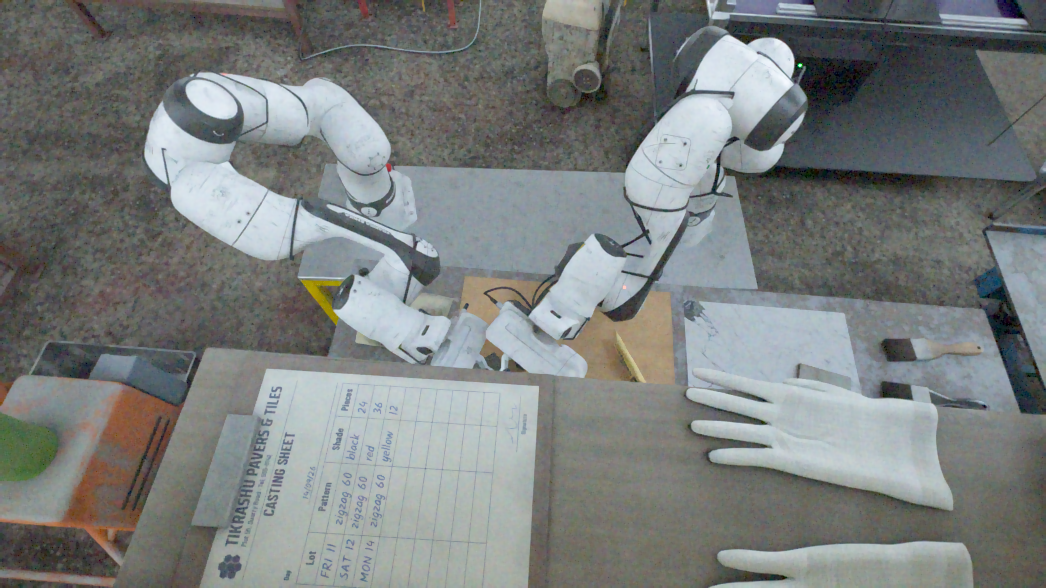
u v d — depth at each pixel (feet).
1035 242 4.384
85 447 3.205
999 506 1.579
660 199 2.588
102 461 3.291
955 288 7.230
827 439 1.642
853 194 7.929
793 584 1.434
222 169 2.550
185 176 2.443
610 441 1.629
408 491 1.529
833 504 1.566
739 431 1.610
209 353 1.716
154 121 2.471
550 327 2.694
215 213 2.494
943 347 3.683
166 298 6.765
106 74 8.555
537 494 1.538
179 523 1.484
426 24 9.384
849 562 1.460
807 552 1.468
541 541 1.482
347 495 1.518
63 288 6.781
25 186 7.491
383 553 1.453
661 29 8.369
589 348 3.623
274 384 1.661
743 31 5.146
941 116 7.682
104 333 6.519
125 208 7.376
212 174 2.488
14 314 6.595
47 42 8.850
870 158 7.260
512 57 9.064
